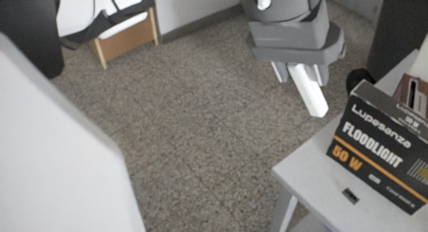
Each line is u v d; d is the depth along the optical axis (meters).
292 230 1.016
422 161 0.442
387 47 1.336
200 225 1.240
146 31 1.952
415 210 0.506
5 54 0.061
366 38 2.327
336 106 1.779
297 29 0.315
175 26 2.071
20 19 0.123
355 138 0.529
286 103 1.769
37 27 0.139
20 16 0.123
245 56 2.047
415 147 0.440
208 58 2.010
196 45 2.104
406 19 1.167
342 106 1.782
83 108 1.639
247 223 1.262
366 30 2.415
